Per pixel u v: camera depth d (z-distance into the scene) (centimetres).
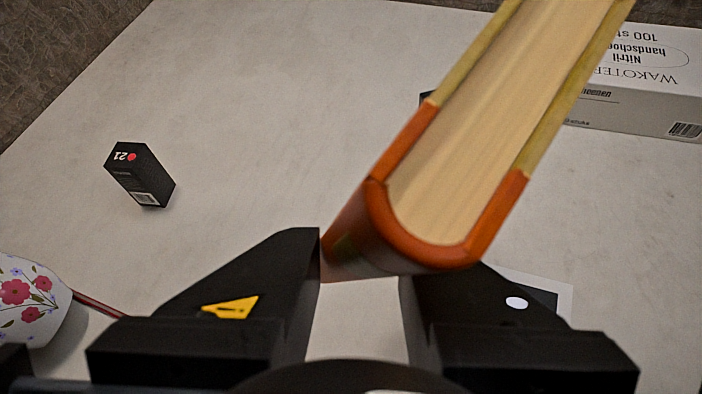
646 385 33.6
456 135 7.8
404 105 53.8
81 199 50.7
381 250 7.6
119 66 64.9
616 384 7.0
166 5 73.4
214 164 51.6
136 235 47.0
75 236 47.8
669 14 53.9
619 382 7.0
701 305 36.5
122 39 69.0
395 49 60.1
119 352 7.3
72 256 46.3
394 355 37.0
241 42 64.9
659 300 37.2
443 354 7.3
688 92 41.6
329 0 68.8
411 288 11.6
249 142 53.0
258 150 52.1
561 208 43.3
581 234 41.5
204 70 62.0
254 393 5.5
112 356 7.3
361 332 38.4
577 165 46.0
